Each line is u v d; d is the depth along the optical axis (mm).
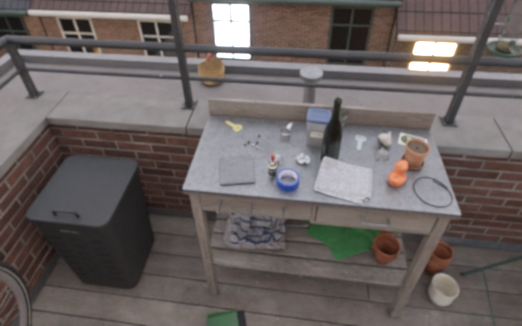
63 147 2198
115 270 1953
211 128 1746
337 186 1432
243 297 2053
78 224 1662
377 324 1926
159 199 2396
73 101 2128
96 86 3757
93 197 1778
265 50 1771
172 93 3627
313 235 1982
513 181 1880
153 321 1966
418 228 1453
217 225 2050
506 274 2117
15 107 2096
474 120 1908
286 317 1966
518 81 3497
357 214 1450
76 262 1953
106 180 1862
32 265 2033
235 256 1901
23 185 1924
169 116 1998
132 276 2043
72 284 2136
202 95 3589
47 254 2154
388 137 1581
